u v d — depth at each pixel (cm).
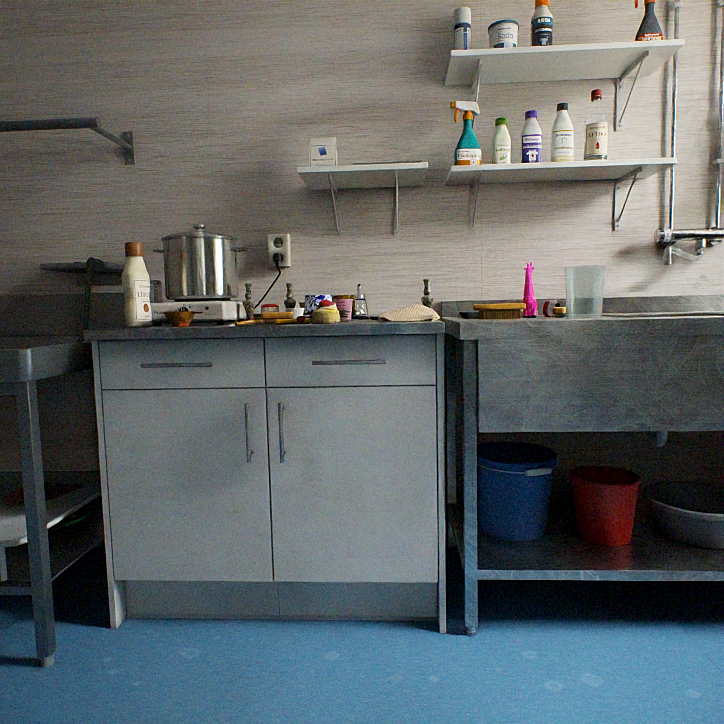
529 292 190.1
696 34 199.0
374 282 213.8
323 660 153.1
